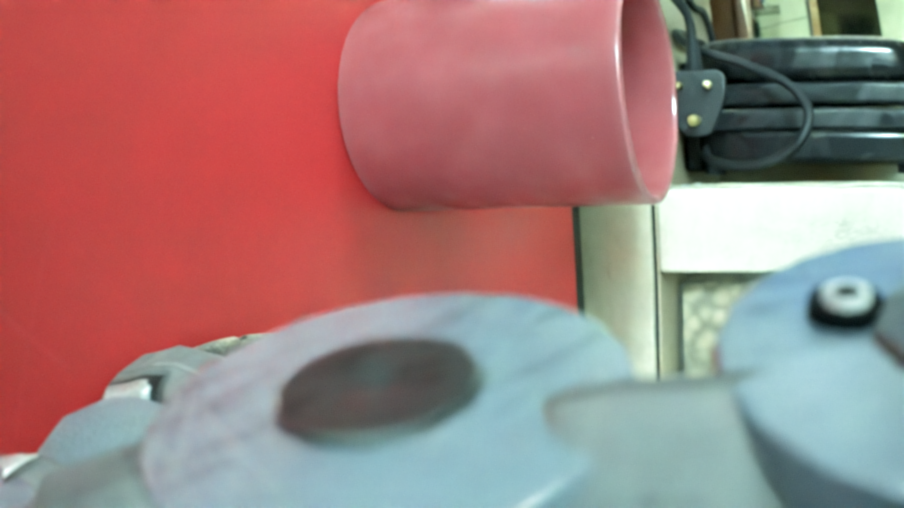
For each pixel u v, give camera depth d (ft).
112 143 0.583
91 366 0.564
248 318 0.732
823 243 1.390
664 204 1.529
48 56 0.517
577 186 0.796
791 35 16.242
